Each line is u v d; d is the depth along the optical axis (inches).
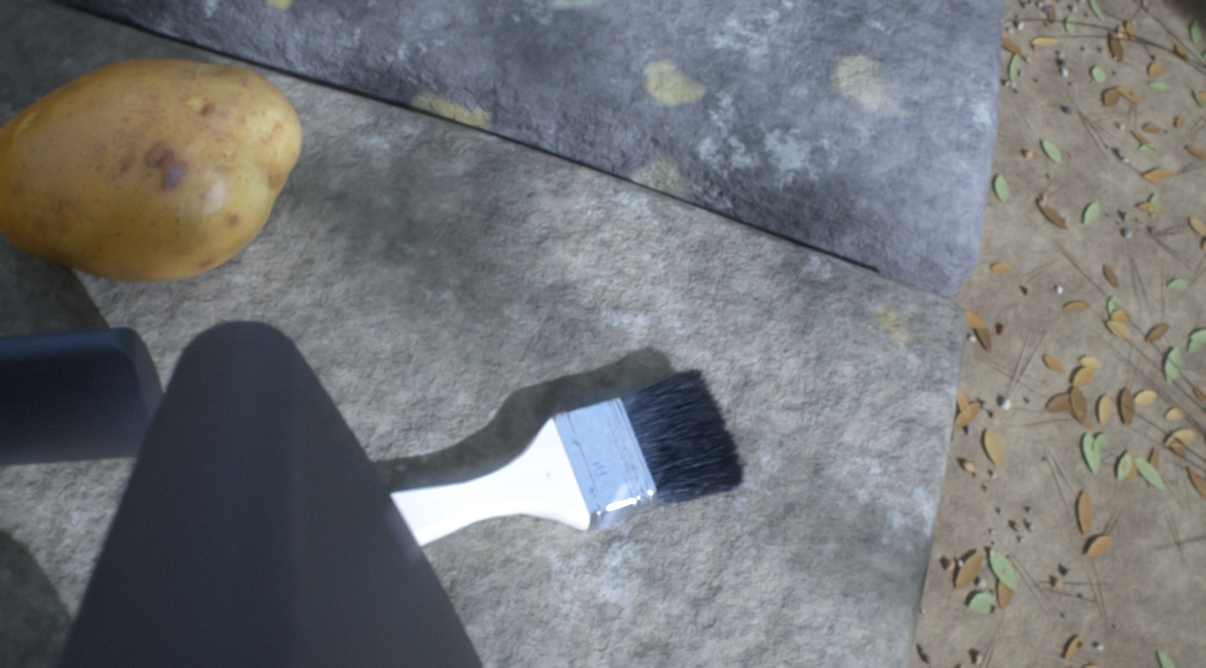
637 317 19.76
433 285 19.35
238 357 2.72
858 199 21.57
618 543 18.14
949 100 22.96
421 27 21.44
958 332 20.85
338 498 2.42
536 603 17.54
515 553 17.80
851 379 20.00
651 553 18.17
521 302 19.50
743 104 21.98
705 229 20.69
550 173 20.60
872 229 21.78
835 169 21.75
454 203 20.03
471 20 21.70
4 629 15.88
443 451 18.24
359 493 2.74
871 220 21.70
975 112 22.96
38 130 16.14
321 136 20.13
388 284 19.22
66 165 16.09
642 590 17.91
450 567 17.53
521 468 17.74
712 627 17.86
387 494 3.27
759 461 19.10
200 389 2.43
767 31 22.83
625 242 20.30
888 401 19.96
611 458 18.04
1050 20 65.06
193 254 17.23
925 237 21.69
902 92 22.81
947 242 21.68
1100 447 53.96
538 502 17.58
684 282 20.19
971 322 55.45
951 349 20.60
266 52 21.84
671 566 18.14
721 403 19.40
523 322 19.36
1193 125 64.00
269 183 18.07
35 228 16.50
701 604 17.98
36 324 17.84
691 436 18.41
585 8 22.27
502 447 18.44
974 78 23.34
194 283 18.62
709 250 20.53
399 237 19.59
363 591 2.08
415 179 20.09
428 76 21.48
